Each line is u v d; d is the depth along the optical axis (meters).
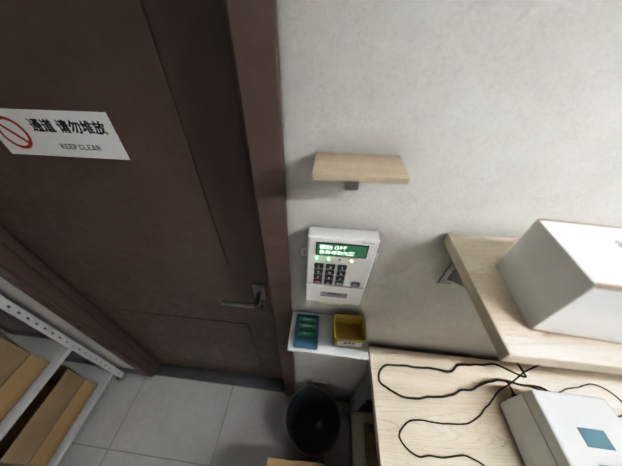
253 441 1.337
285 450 1.309
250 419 1.410
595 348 0.314
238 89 0.343
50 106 0.464
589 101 0.309
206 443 1.331
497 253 0.440
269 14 0.276
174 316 1.070
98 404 1.465
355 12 0.277
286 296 0.695
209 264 0.772
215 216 0.622
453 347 0.824
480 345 0.792
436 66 0.302
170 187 0.568
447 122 0.345
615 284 0.258
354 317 0.710
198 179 0.543
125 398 1.488
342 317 0.716
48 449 1.175
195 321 1.080
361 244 0.487
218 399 1.484
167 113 0.448
